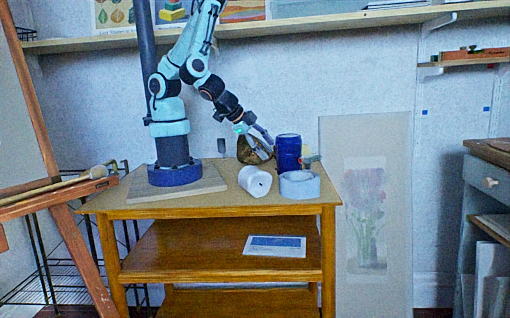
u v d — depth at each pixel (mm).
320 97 1293
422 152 1307
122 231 1522
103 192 999
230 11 1216
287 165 1013
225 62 1295
